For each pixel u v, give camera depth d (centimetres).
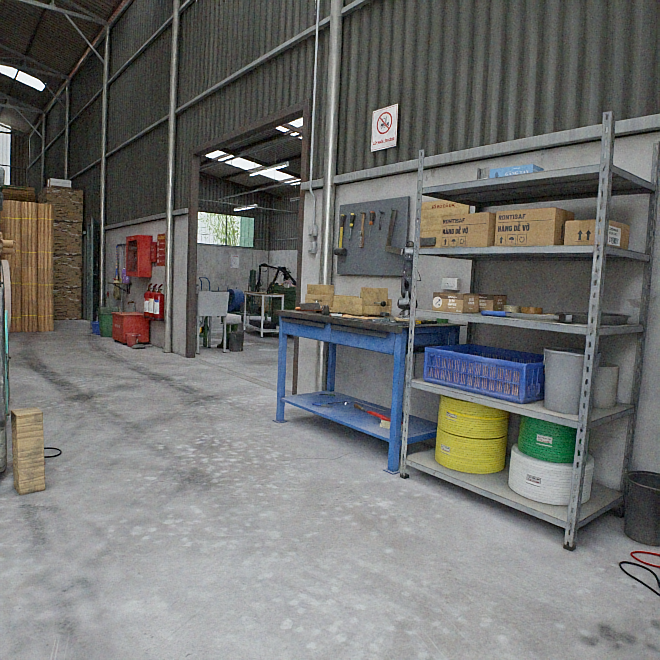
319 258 434.7
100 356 640.0
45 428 339.9
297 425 378.9
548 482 225.9
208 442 330.5
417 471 295.3
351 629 156.2
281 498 251.0
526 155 282.1
